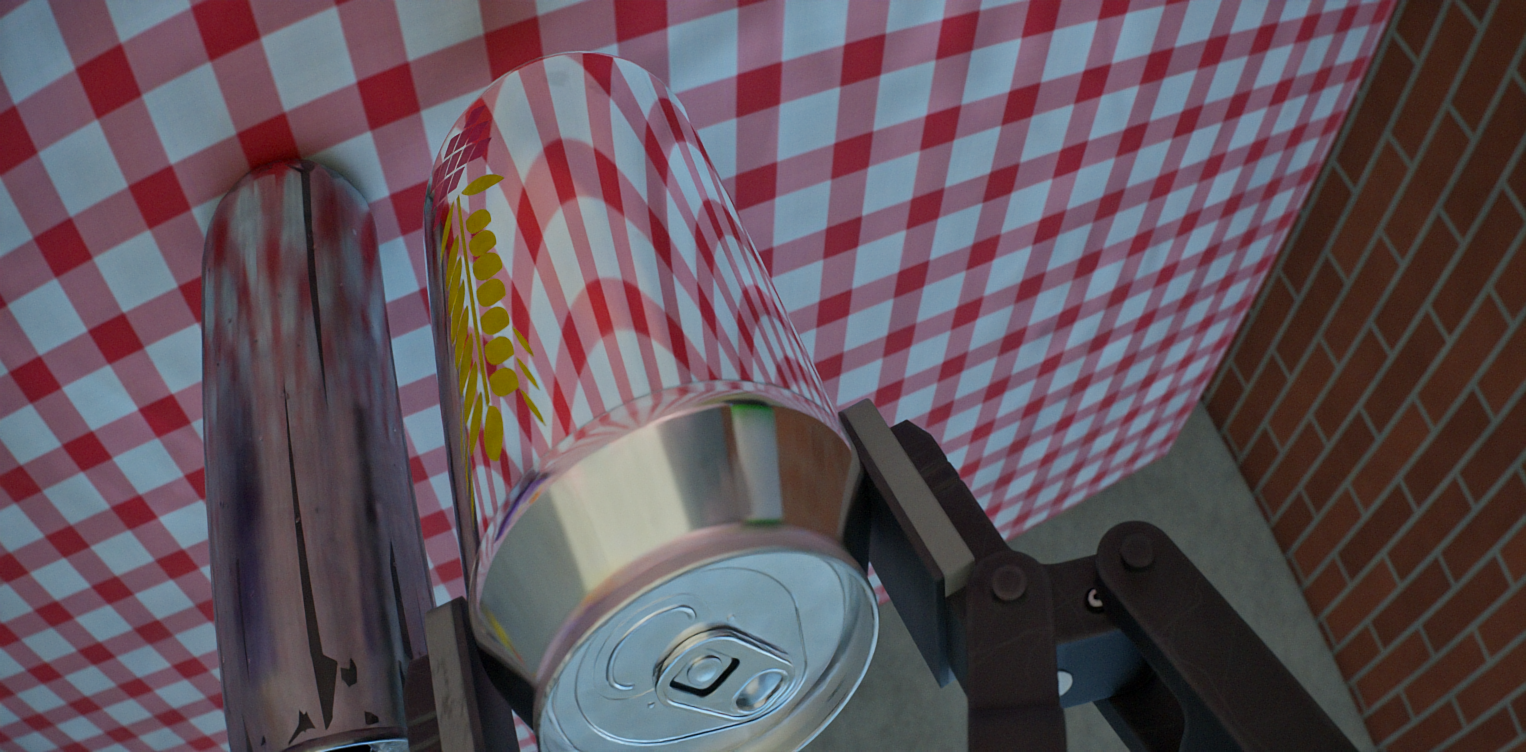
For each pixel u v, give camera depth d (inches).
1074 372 20.54
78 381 8.83
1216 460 73.94
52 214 7.34
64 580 10.75
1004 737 4.14
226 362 7.22
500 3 8.69
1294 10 14.57
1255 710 4.12
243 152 8.28
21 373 8.24
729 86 10.80
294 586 6.24
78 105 6.84
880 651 65.64
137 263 8.36
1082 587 5.10
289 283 7.62
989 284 16.34
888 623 66.68
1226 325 23.11
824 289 14.35
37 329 8.04
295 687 5.88
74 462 9.54
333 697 5.95
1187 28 13.67
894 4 10.97
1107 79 13.73
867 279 14.65
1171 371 23.41
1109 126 14.61
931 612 5.36
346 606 6.34
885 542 5.87
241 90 7.82
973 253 15.44
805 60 11.02
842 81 11.51
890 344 16.27
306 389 7.14
